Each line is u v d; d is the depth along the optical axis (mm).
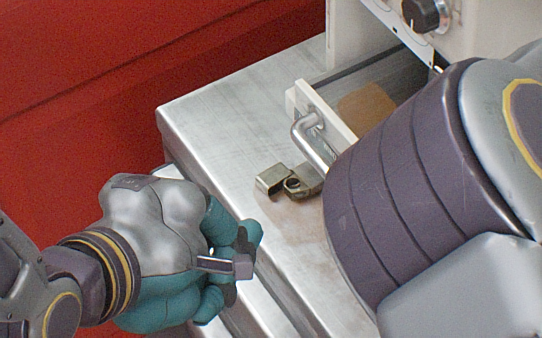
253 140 1515
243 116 1545
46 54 1623
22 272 992
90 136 1767
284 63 1605
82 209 1854
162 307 1173
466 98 531
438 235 525
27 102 1657
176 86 1798
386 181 547
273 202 1445
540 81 568
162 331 2151
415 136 538
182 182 1174
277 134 1519
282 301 1415
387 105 1460
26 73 1625
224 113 1552
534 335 482
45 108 1696
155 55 1747
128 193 1157
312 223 1418
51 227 1842
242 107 1556
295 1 1826
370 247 549
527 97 543
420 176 530
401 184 537
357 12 1459
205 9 1727
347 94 1479
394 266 541
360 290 555
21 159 1722
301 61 1604
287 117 1537
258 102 1560
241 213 1439
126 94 1753
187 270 1146
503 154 514
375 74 1498
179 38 1753
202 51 1783
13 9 1549
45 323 1015
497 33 1168
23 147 1710
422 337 522
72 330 1045
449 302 514
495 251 502
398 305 537
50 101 1695
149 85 1767
